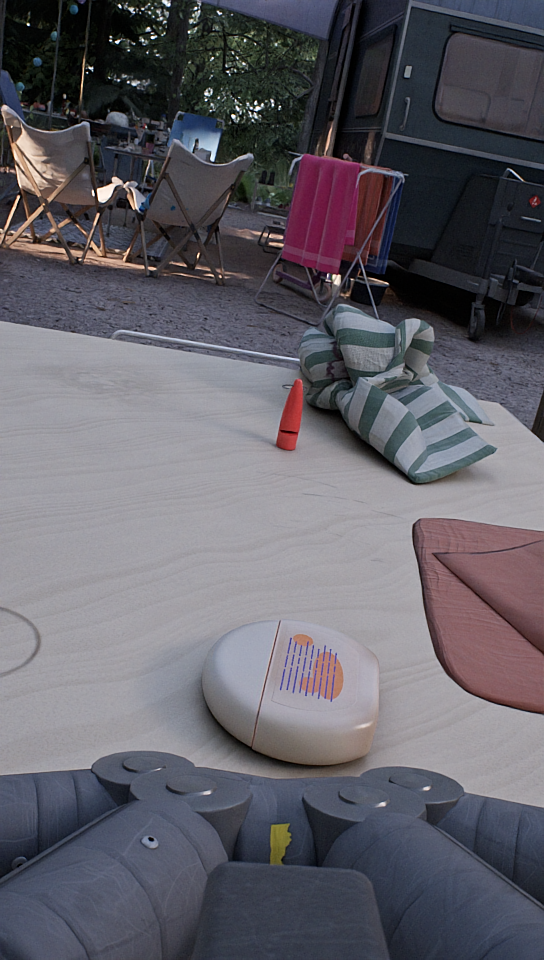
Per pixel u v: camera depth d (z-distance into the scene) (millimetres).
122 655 387
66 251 5556
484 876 118
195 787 146
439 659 433
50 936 99
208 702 353
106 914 107
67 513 512
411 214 5950
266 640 382
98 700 354
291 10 8479
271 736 331
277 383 886
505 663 439
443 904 111
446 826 148
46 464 575
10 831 141
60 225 6054
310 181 5109
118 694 360
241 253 7773
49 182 5553
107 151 12357
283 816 143
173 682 375
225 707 342
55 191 5488
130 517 522
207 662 365
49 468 570
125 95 14398
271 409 794
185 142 8792
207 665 363
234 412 764
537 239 5708
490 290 5616
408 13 5424
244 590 464
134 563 469
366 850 130
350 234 4991
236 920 64
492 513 645
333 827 138
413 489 662
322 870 73
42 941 98
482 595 503
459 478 708
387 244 5276
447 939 106
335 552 530
